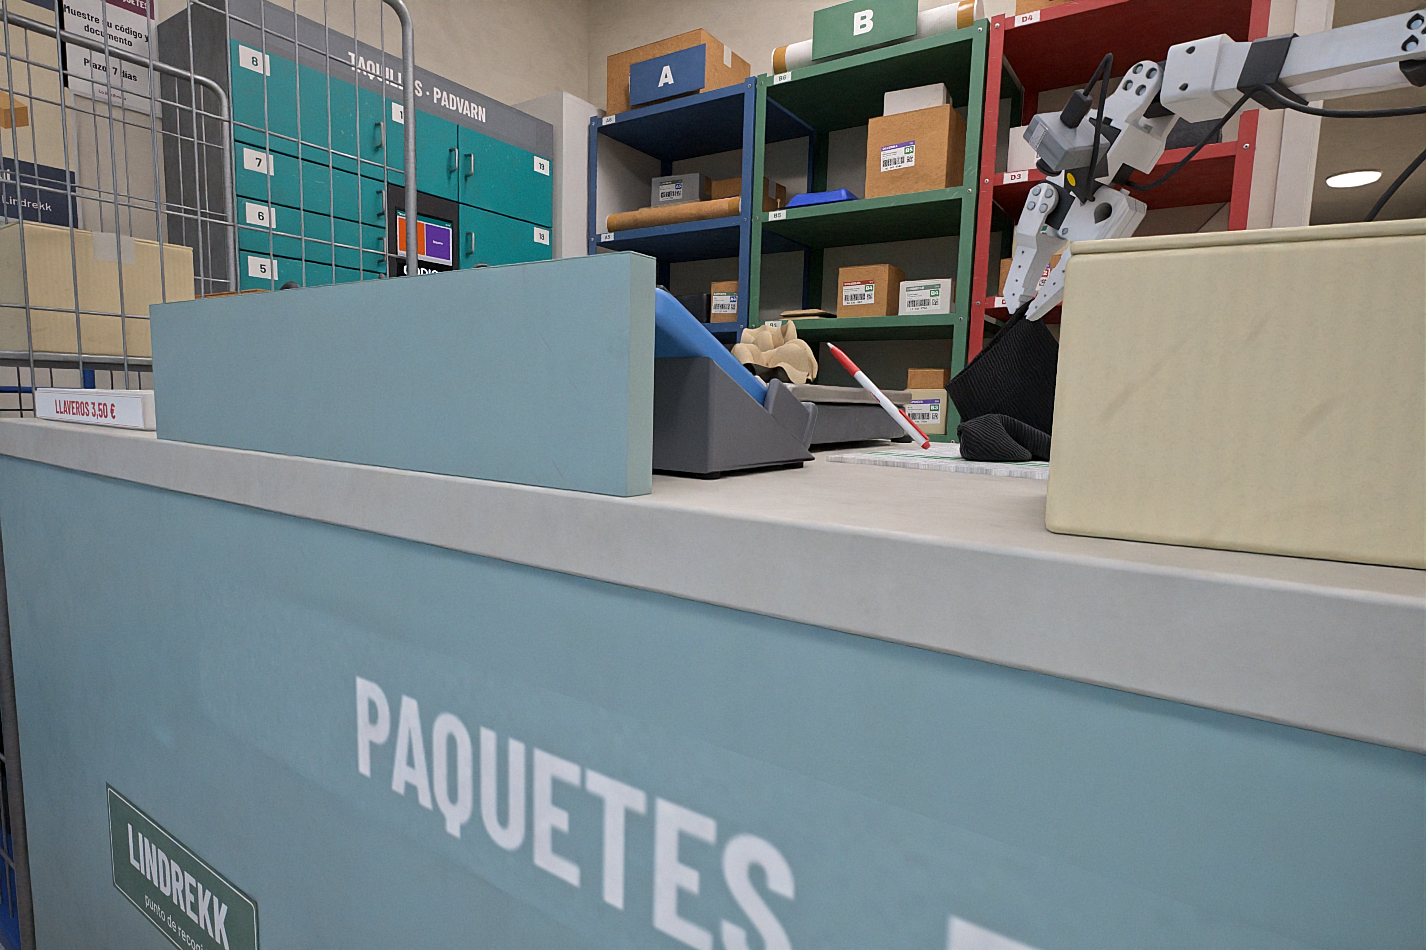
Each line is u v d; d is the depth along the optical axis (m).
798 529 0.279
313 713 0.497
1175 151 1.764
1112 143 0.478
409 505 0.413
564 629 0.358
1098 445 0.253
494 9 2.895
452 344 0.385
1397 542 0.219
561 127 2.676
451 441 0.391
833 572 0.272
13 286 1.003
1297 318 0.225
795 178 2.813
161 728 0.646
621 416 0.325
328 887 0.506
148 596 0.639
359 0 2.458
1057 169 0.453
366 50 2.083
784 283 2.874
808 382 0.751
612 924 0.356
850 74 2.235
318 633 0.485
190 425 0.562
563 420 0.345
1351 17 2.935
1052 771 0.239
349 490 0.445
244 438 0.517
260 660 0.533
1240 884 0.213
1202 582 0.209
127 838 0.713
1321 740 0.200
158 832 0.668
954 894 0.260
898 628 0.260
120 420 0.707
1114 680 0.223
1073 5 1.857
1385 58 0.379
